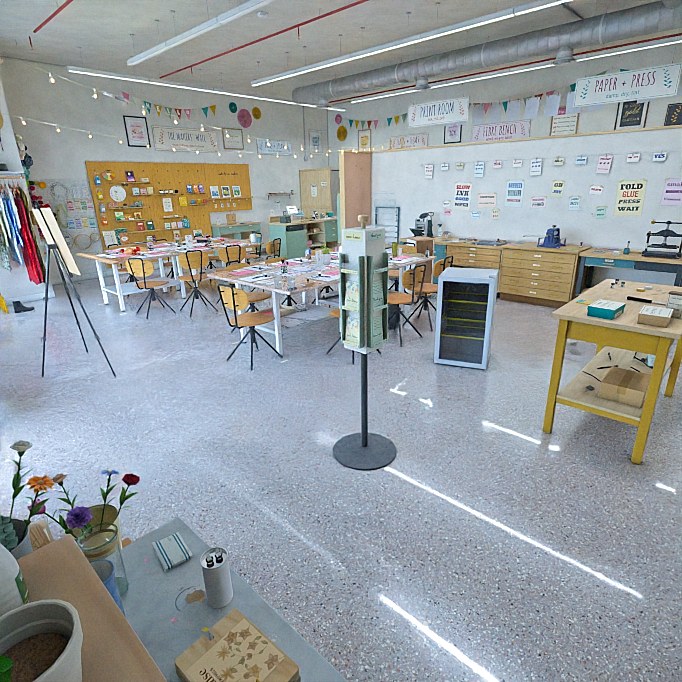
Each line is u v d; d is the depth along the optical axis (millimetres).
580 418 3189
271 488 2530
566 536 2141
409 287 4522
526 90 8603
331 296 5677
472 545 2101
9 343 5057
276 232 9086
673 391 3479
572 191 5913
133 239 9017
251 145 10604
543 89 8400
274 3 5215
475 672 1558
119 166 8530
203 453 2878
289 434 3074
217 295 7059
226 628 857
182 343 4921
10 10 5234
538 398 3494
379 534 2180
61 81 7620
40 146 7602
